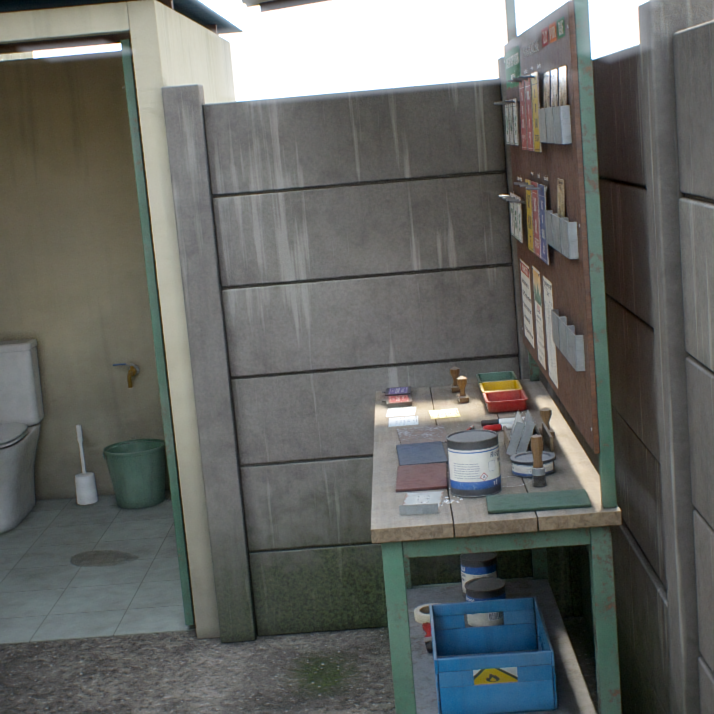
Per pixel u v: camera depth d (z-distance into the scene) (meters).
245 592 4.567
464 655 3.789
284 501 4.552
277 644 4.550
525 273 4.025
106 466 6.694
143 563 5.555
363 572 4.588
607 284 3.440
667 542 2.721
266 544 4.578
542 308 3.630
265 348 4.464
